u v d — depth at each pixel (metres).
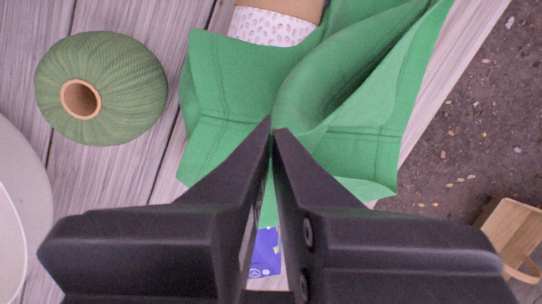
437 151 1.185
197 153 0.229
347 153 0.281
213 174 0.086
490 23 0.238
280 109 0.120
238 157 0.094
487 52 1.050
